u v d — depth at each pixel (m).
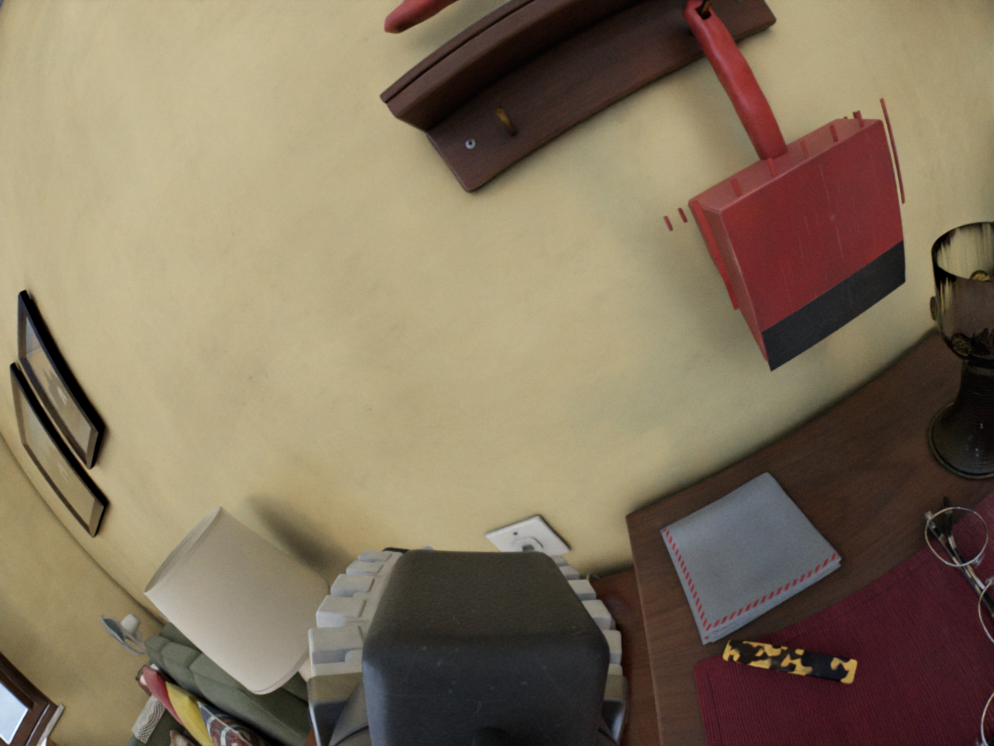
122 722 0.678
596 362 0.324
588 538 0.422
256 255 0.310
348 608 0.074
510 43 0.177
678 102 0.229
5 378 0.559
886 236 0.186
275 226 0.296
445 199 0.278
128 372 0.404
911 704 0.073
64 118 0.236
